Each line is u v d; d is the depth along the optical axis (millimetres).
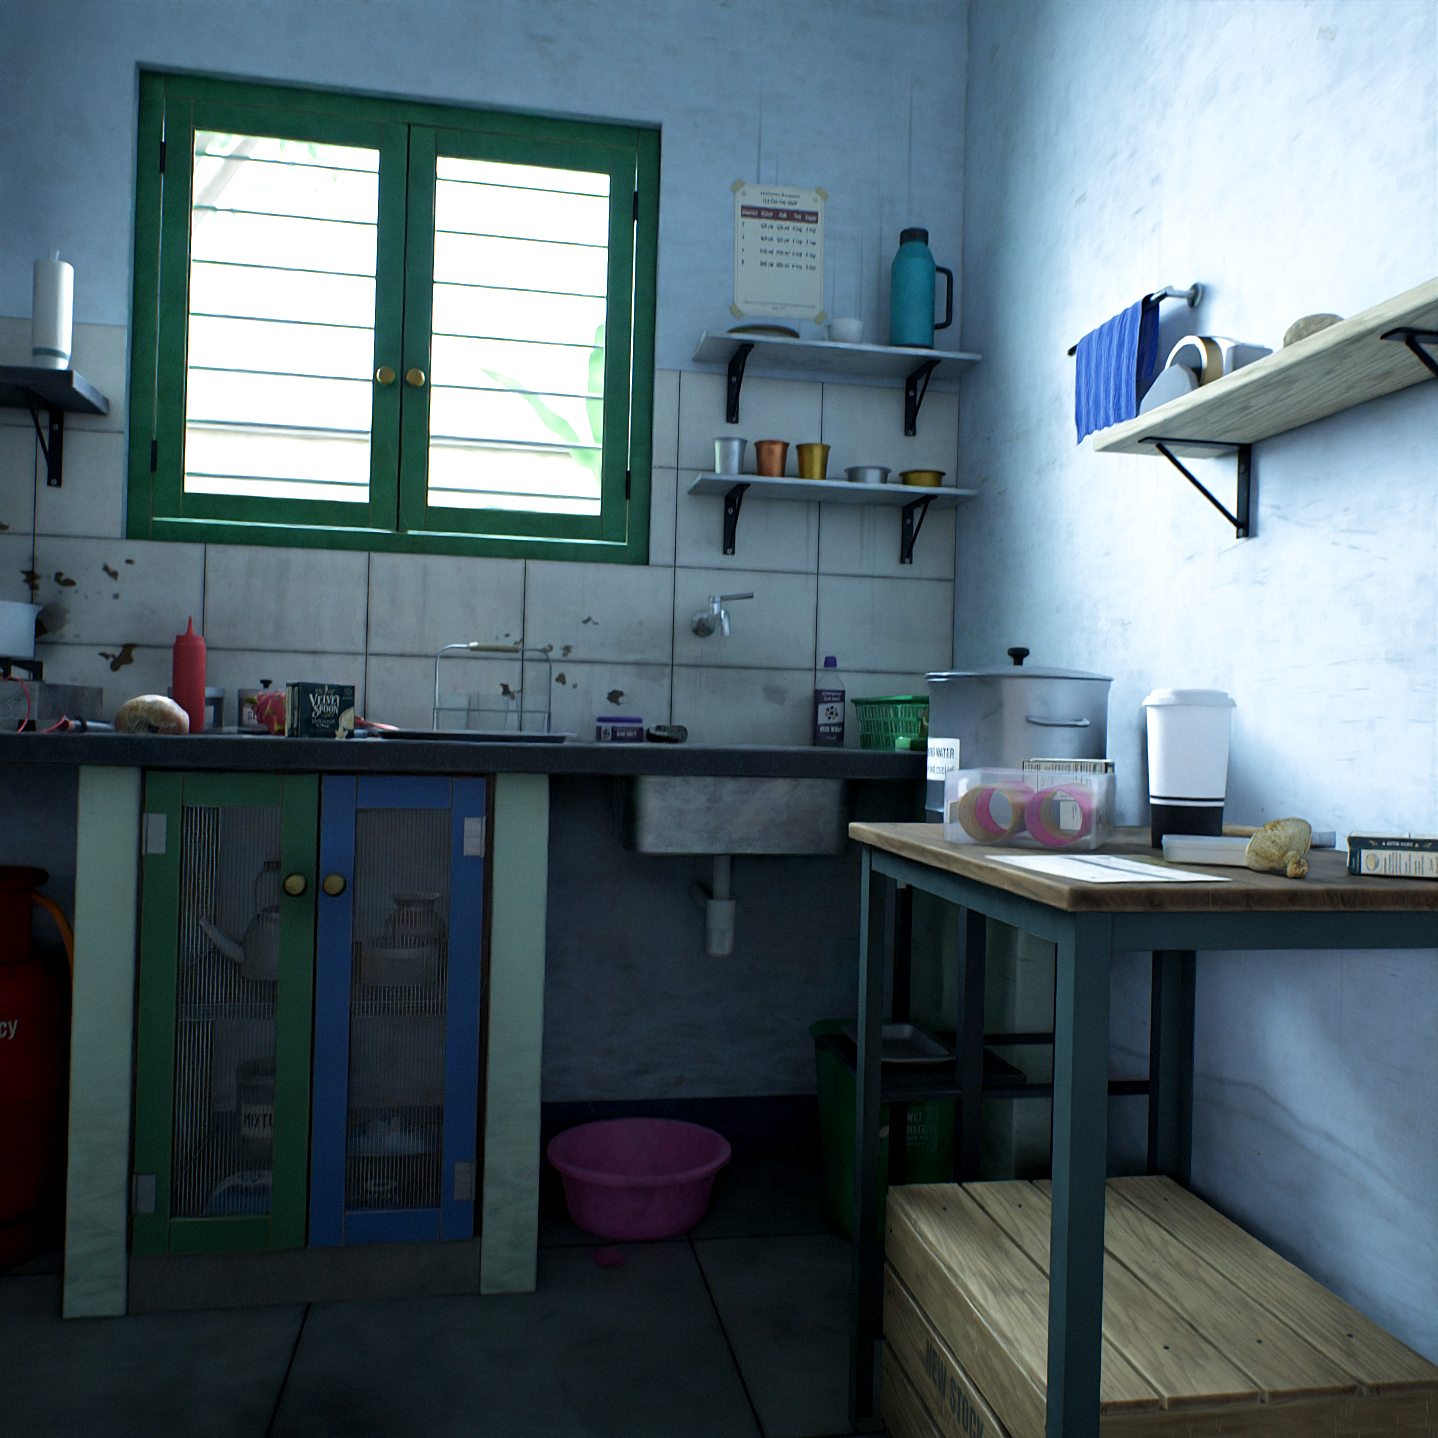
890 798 2593
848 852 2086
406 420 2441
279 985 1810
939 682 1776
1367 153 1394
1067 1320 998
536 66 2459
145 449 2351
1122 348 1812
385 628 2404
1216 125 1694
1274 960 1520
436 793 1851
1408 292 1081
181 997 1877
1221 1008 1627
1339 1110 1397
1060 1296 1008
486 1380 1644
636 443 2525
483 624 2438
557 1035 2464
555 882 2464
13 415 2281
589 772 1862
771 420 2546
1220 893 1006
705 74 2522
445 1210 1853
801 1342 1767
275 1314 1809
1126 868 1126
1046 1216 1455
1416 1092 1282
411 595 2413
